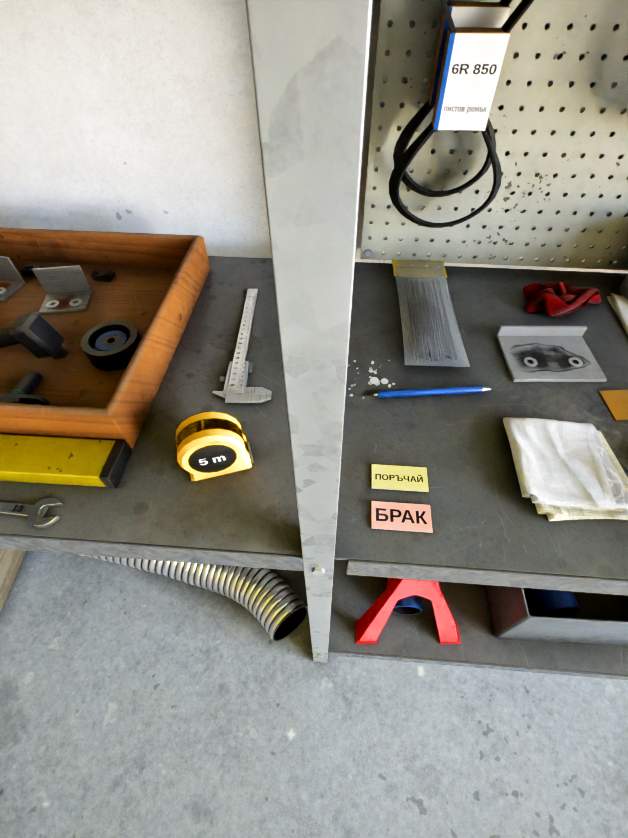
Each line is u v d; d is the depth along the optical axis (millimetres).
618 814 733
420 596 788
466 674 864
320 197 130
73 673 864
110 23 544
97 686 850
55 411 423
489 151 501
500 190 594
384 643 783
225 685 851
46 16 543
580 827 722
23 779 760
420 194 606
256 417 494
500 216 622
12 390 481
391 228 649
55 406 426
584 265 673
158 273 669
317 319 167
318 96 109
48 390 510
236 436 410
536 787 755
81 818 728
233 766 772
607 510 415
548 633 736
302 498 291
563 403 509
